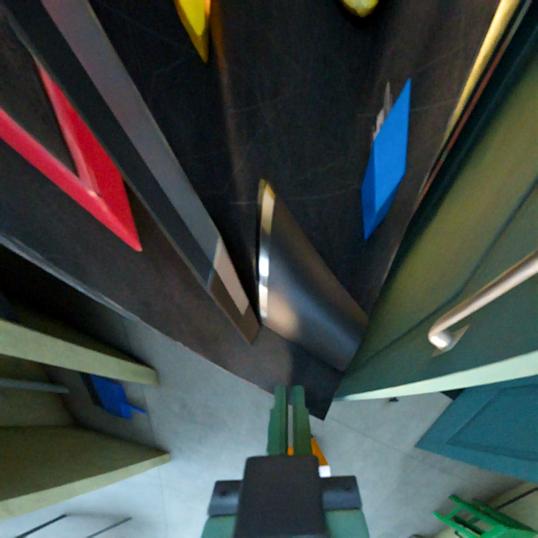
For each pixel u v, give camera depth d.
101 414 1.064
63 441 0.948
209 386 0.988
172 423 1.100
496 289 0.152
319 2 0.194
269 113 0.206
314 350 0.251
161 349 0.898
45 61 0.129
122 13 0.195
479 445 0.920
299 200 0.224
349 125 0.211
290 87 0.203
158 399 1.020
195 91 0.203
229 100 0.204
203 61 0.199
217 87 0.202
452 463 1.445
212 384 0.983
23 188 0.228
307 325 0.222
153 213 0.144
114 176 0.205
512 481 1.612
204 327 0.269
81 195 0.202
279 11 0.194
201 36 0.190
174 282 0.248
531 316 0.154
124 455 1.014
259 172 0.216
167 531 1.715
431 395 1.105
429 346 0.249
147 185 0.140
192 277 0.246
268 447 0.096
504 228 0.231
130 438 1.148
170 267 0.243
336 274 0.249
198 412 1.066
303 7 0.194
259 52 0.198
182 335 0.273
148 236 0.233
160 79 0.202
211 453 1.235
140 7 0.194
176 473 1.320
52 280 0.808
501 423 0.873
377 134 0.198
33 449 0.852
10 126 0.186
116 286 0.252
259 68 0.200
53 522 1.440
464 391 1.089
